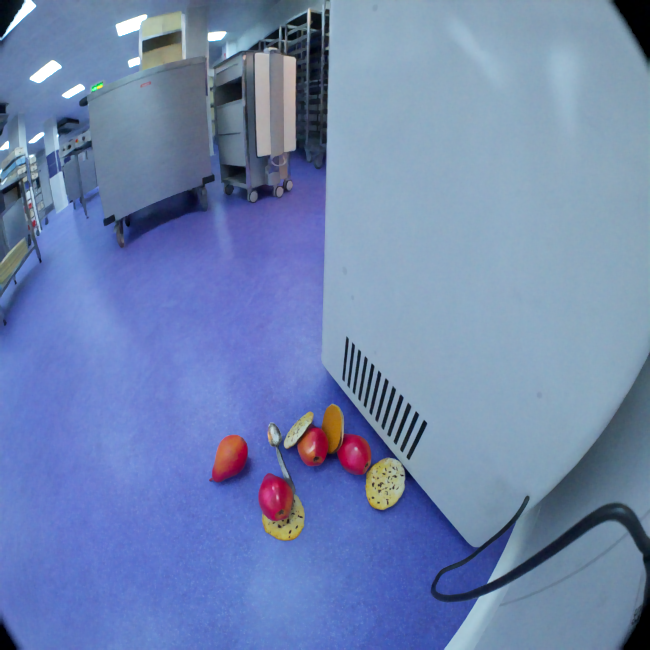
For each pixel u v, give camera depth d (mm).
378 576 339
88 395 535
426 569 337
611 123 50
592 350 125
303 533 394
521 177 152
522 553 282
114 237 1429
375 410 470
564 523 204
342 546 379
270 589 322
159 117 1052
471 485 298
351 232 381
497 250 198
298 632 275
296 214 1446
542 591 151
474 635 220
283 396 599
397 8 168
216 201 1717
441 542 367
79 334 712
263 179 1608
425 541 373
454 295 260
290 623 285
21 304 896
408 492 443
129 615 220
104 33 1496
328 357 572
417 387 355
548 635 80
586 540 123
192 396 582
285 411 571
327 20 2013
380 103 251
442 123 200
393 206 296
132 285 942
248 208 1547
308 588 328
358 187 336
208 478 449
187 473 449
